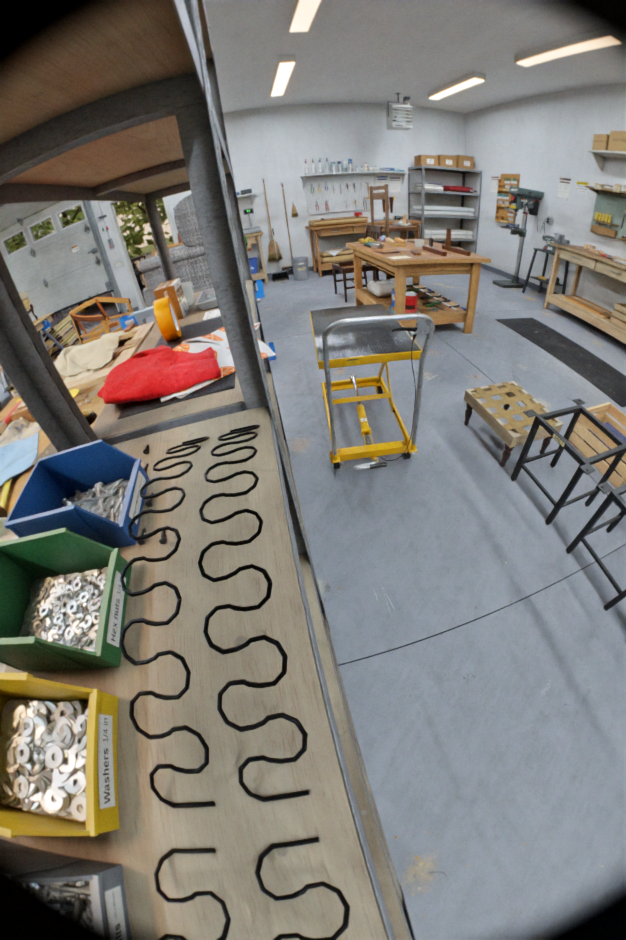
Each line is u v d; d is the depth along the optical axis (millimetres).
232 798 151
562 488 1483
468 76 2255
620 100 1568
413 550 1345
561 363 2440
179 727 164
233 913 92
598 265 2519
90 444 327
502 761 723
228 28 1289
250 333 399
